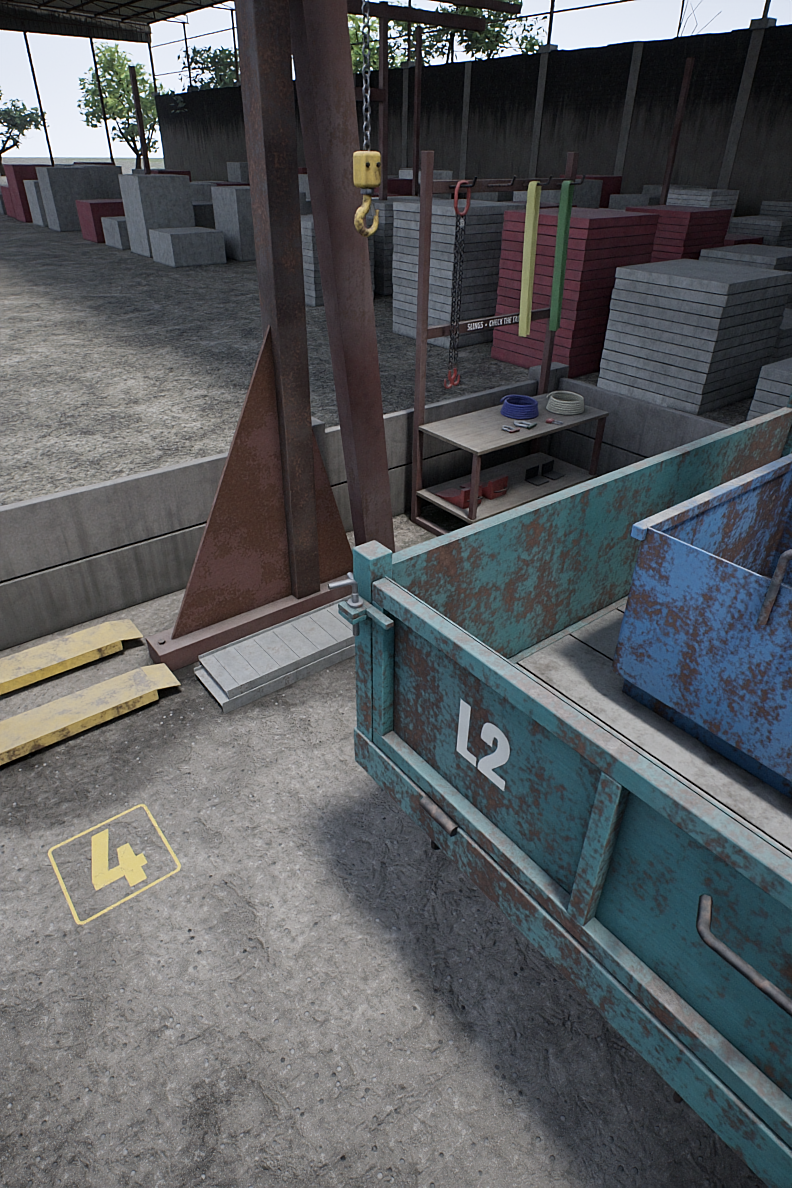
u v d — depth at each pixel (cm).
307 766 236.7
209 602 283.0
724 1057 82.1
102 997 171.8
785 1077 78.4
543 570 145.3
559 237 353.4
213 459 311.3
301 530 289.7
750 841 70.0
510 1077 158.0
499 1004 171.5
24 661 269.6
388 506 316.1
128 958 180.1
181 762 237.6
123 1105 152.6
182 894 195.7
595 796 84.8
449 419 369.3
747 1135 82.0
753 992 78.1
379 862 205.2
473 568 130.1
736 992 80.2
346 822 217.2
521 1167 144.0
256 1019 167.9
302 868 203.2
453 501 365.8
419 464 372.5
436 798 117.3
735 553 151.1
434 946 183.7
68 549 288.0
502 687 92.4
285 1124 149.9
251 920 189.4
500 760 103.1
